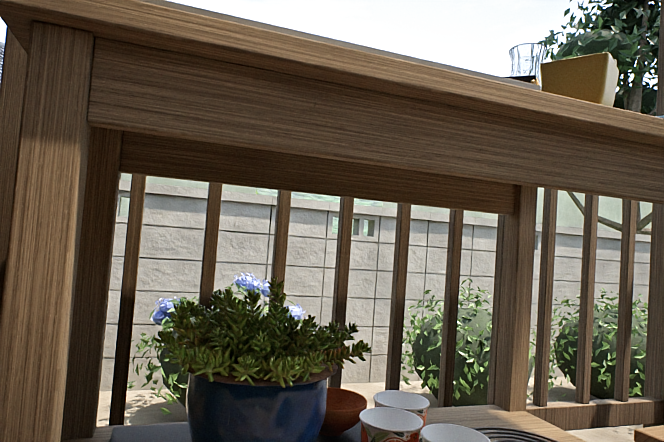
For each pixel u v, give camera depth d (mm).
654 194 634
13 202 377
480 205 973
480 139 541
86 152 422
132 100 417
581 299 1221
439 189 941
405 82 476
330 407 844
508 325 992
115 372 832
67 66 391
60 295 386
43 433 380
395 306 1021
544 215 1183
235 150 806
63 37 391
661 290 1313
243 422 530
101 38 410
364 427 709
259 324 586
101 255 720
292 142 465
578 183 589
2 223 756
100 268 719
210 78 440
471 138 537
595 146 600
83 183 420
